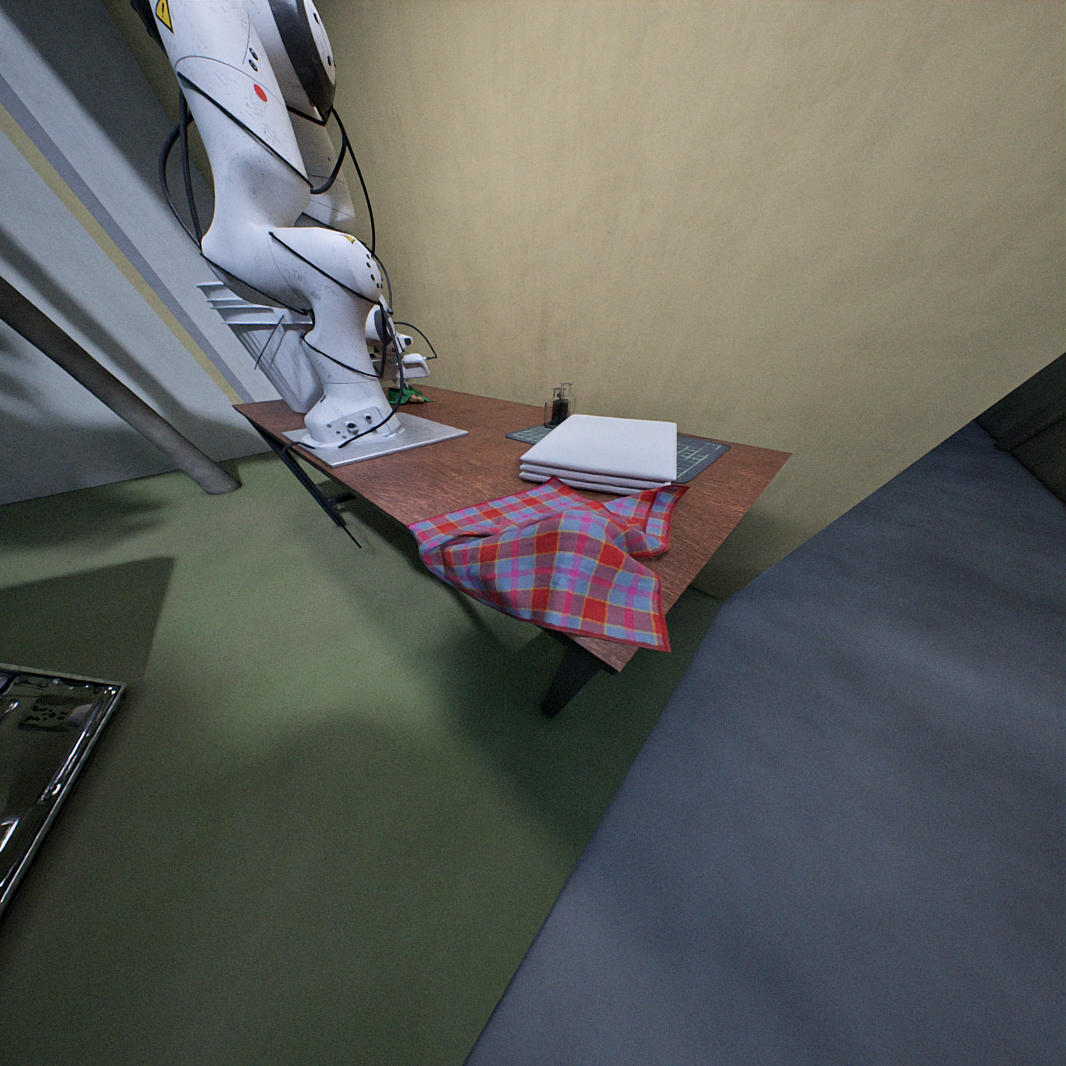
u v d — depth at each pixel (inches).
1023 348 16.45
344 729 28.85
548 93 21.77
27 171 48.52
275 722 29.35
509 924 19.40
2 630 38.29
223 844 22.40
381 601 42.41
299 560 49.91
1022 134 13.29
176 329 68.09
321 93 15.84
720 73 16.97
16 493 66.10
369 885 20.76
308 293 17.48
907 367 19.36
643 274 24.94
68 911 19.82
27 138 47.18
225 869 21.37
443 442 25.64
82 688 28.06
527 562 10.77
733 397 26.42
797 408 24.14
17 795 21.90
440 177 30.36
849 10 13.90
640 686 32.34
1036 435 90.56
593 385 34.26
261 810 23.99
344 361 20.67
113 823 23.35
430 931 19.17
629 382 31.42
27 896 20.34
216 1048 16.05
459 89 24.88
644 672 33.66
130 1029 16.48
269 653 35.60
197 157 55.97
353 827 23.17
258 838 22.67
